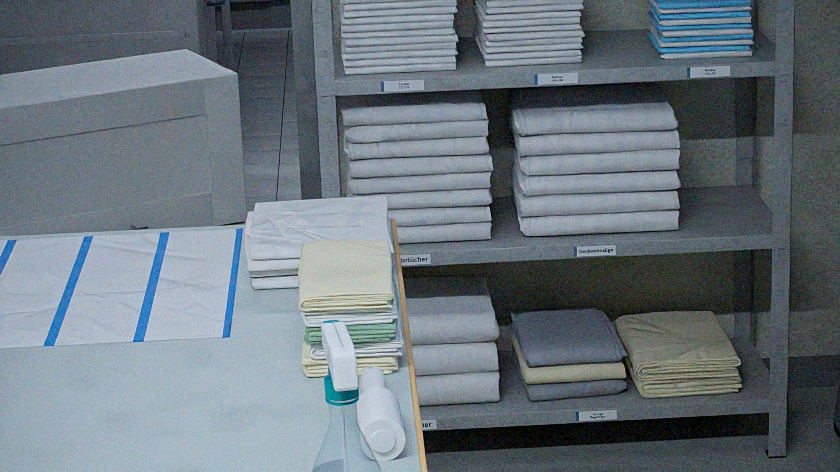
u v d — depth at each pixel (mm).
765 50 4282
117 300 2852
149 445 2348
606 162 4277
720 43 4224
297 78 4549
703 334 4553
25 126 4664
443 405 4440
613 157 4277
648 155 4280
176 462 2298
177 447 2340
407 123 4242
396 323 2538
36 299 2868
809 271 4750
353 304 2509
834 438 4535
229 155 4925
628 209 4316
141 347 2666
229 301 2829
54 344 2685
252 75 8343
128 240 3125
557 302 4741
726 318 4775
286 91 8038
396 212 4298
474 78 4157
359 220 2999
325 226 2976
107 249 3085
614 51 4324
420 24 4164
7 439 2380
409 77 4152
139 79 4854
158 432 2385
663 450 4507
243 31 9217
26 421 2432
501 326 4752
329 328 1991
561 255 4282
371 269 2601
